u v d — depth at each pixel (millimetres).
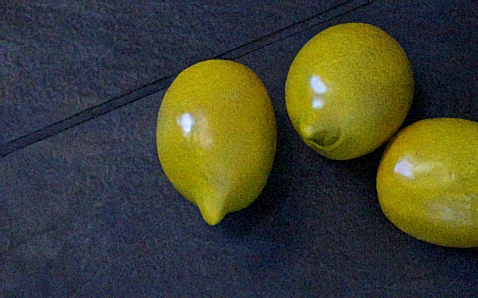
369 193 641
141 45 659
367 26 611
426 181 582
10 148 647
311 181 642
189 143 583
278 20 662
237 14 663
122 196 641
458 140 587
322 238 636
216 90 589
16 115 651
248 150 585
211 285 630
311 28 661
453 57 657
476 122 606
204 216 586
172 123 590
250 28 661
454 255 633
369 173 643
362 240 635
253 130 589
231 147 581
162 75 655
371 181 642
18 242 636
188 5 664
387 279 631
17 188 642
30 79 655
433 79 654
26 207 640
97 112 651
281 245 635
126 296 629
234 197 588
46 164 645
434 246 634
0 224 638
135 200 640
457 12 662
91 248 635
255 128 590
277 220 638
